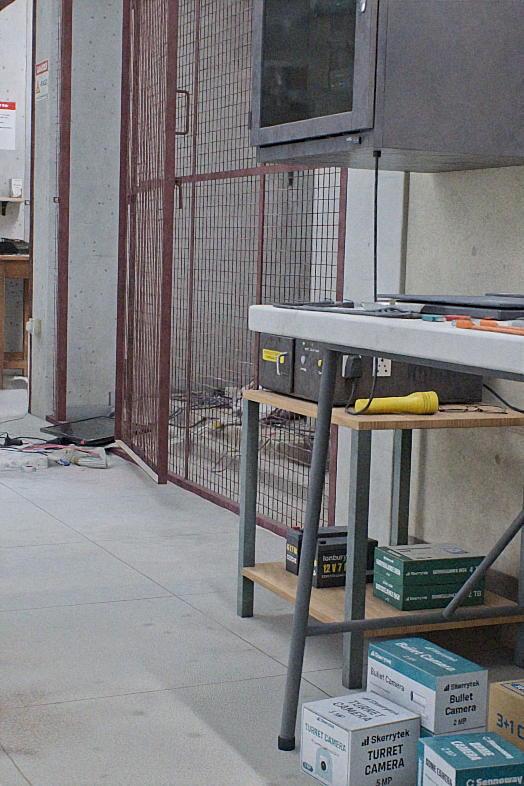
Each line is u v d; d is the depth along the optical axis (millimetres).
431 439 3140
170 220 4183
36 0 6425
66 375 6162
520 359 1514
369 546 2891
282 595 2819
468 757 1927
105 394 6484
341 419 2558
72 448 5058
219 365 6713
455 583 2721
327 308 2062
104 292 6427
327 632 2234
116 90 6346
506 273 2848
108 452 5439
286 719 2220
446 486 3081
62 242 6088
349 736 2016
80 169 6315
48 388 6364
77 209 6330
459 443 3028
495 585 2901
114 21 6307
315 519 2198
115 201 6402
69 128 6046
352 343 1891
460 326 1672
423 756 1980
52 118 6235
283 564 3055
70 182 6302
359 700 2150
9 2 7036
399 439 3158
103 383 6474
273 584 2866
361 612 2540
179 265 6570
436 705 2056
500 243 2867
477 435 2959
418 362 1914
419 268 3180
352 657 2542
